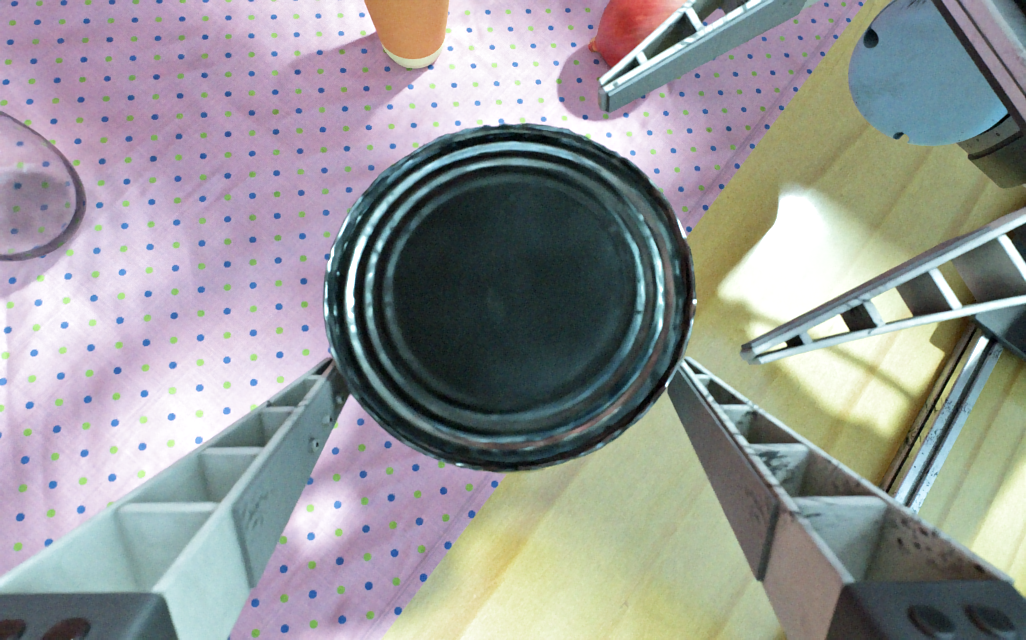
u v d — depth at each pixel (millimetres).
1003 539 395
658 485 379
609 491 375
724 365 404
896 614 64
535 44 453
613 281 127
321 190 404
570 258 129
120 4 423
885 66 264
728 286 420
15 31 409
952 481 401
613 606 358
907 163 463
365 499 357
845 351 417
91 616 62
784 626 82
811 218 441
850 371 413
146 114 404
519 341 124
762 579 89
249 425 106
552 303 126
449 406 119
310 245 393
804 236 437
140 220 385
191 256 383
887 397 411
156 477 87
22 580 68
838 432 401
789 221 439
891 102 274
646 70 134
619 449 382
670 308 123
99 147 395
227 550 80
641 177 132
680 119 450
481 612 349
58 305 366
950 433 388
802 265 431
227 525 80
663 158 440
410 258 131
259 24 431
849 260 436
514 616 350
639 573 364
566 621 353
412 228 133
